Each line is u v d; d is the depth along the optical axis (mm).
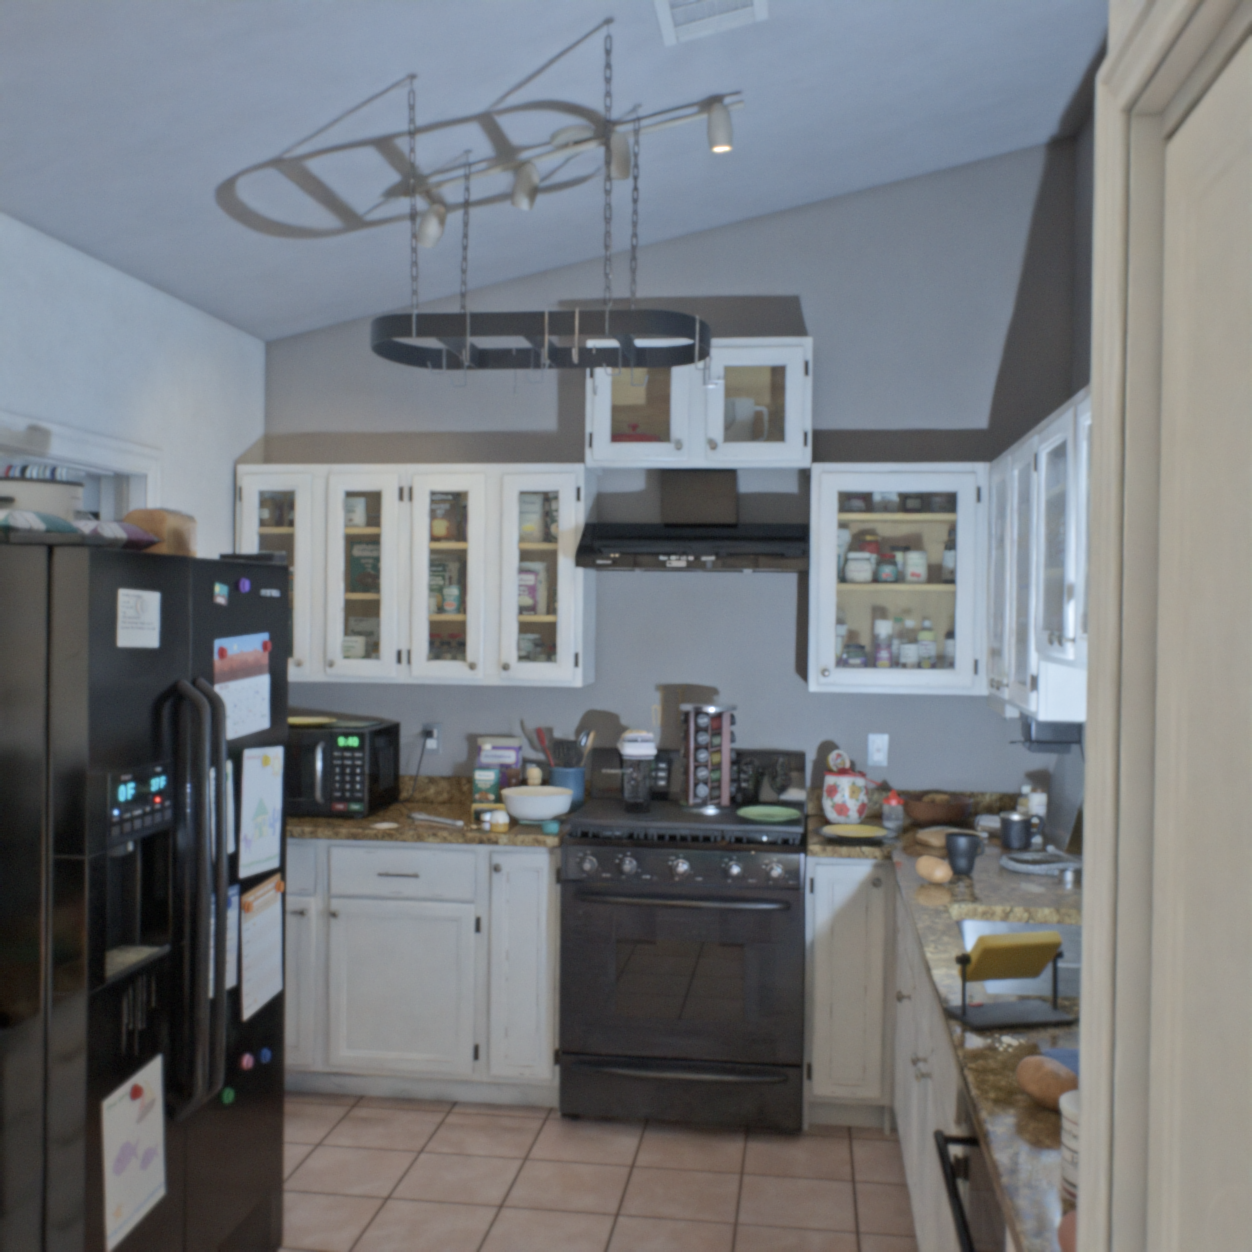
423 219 3659
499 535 4631
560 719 4901
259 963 3067
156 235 3760
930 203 4705
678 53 3311
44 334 3588
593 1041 4207
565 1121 4294
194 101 3021
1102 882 1094
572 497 4576
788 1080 4132
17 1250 2351
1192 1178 970
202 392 4523
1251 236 869
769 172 4341
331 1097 4477
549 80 3307
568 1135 4180
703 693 4830
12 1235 2352
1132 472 1075
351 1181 3828
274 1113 3169
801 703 4784
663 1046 4178
